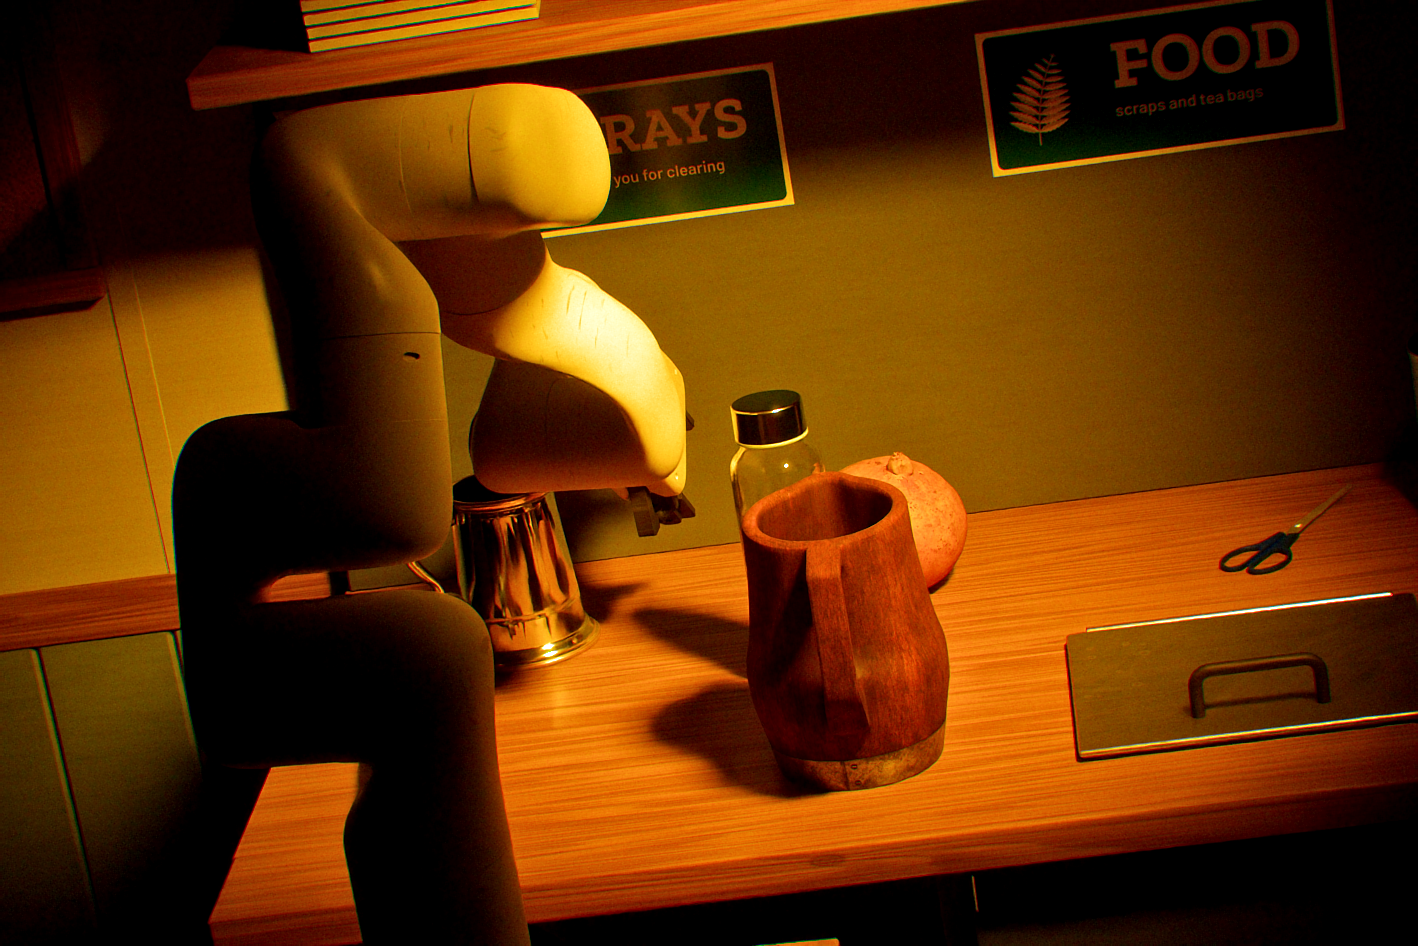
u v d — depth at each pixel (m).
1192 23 2.673
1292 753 2.292
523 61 2.502
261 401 2.838
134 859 2.968
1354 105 2.687
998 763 2.348
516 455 2.397
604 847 2.317
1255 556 2.619
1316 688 2.335
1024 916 2.297
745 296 2.759
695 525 2.821
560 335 2.304
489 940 2.077
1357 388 2.758
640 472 2.386
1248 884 2.282
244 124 2.767
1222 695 2.374
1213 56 2.680
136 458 2.859
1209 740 2.317
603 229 2.747
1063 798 2.281
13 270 2.802
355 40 2.530
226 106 2.526
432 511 2.041
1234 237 2.725
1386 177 2.704
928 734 2.346
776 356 2.773
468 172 2.068
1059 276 2.741
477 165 2.065
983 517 2.796
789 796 2.349
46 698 2.928
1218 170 2.709
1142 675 2.427
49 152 2.763
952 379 2.772
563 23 2.501
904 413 2.783
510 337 2.290
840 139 2.716
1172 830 2.251
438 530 2.048
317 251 2.035
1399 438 2.769
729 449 2.800
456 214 2.084
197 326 2.821
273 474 2.032
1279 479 2.775
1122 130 2.702
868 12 2.479
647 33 2.492
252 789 2.942
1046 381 2.769
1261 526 2.685
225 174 2.780
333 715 2.027
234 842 2.958
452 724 2.026
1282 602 2.536
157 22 2.744
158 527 2.877
